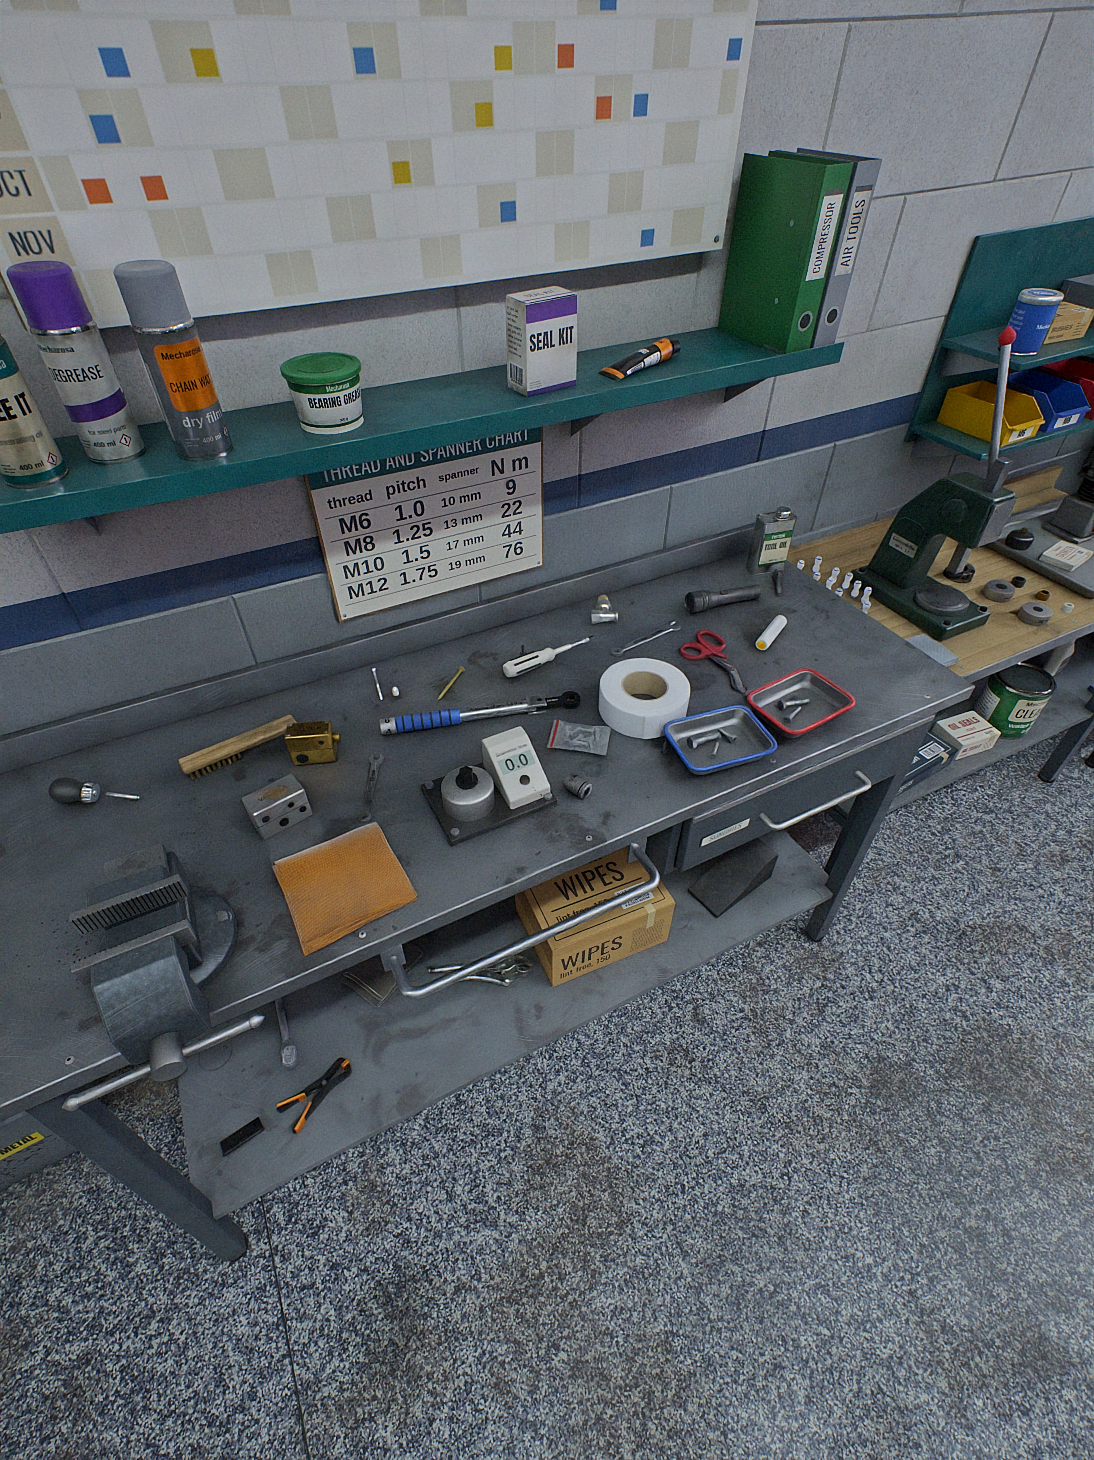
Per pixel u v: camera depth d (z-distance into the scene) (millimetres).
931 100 1244
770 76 1102
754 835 1303
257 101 830
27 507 824
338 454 942
